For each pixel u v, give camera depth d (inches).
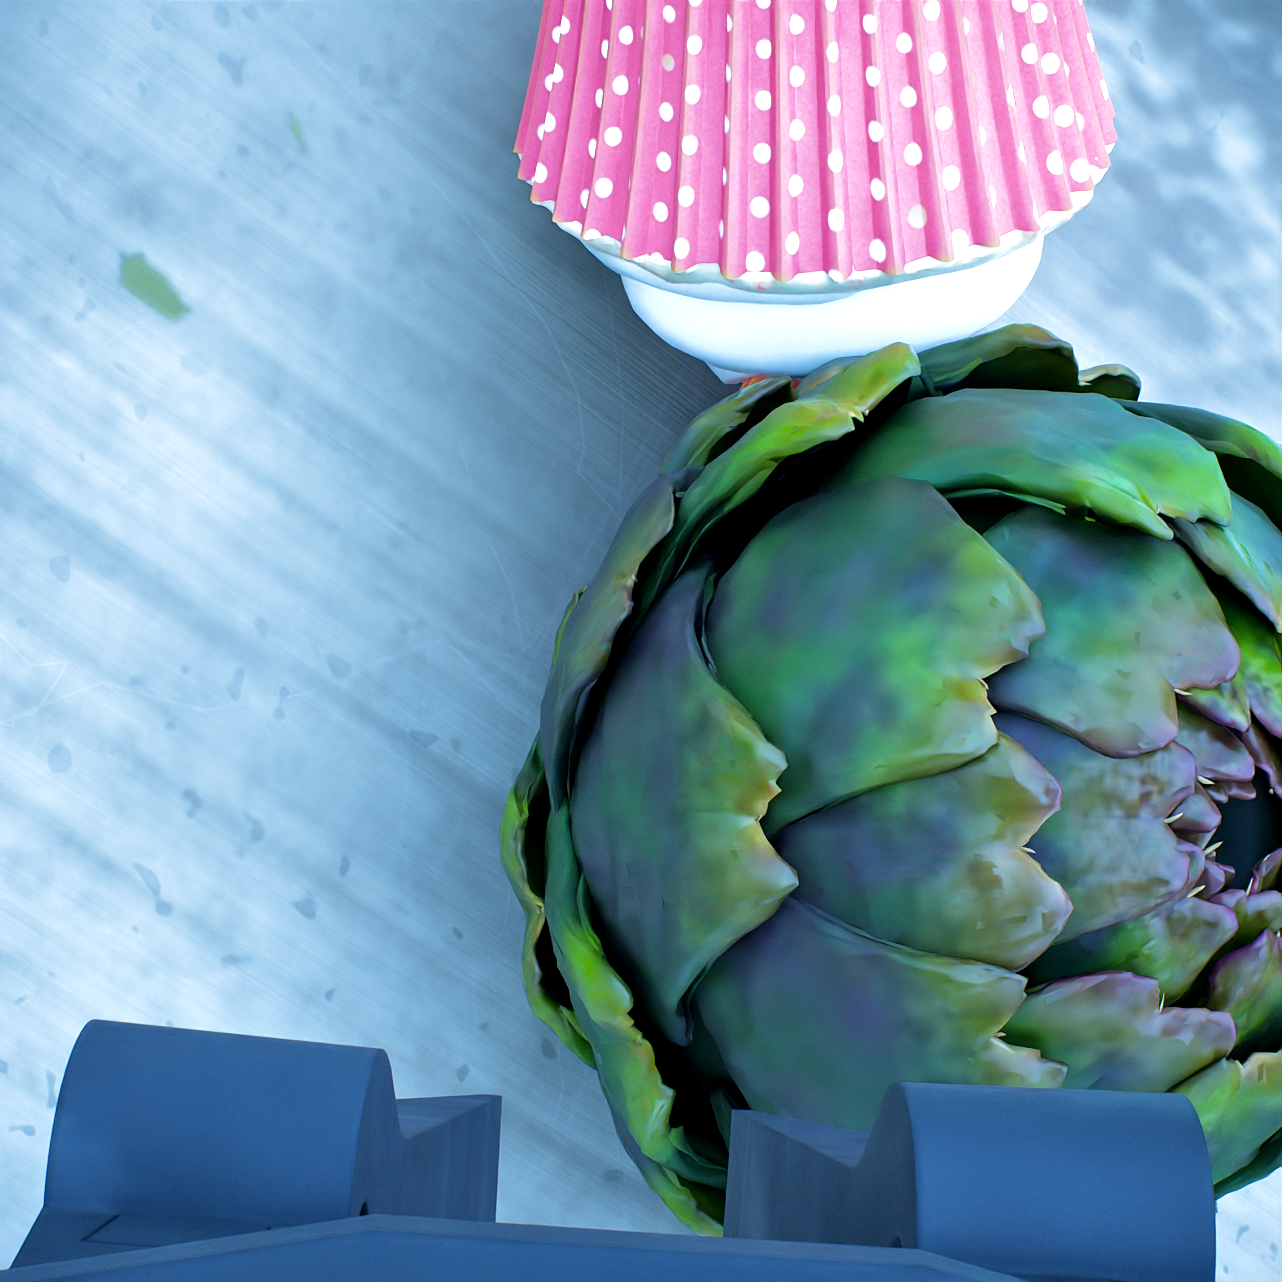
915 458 13.07
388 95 15.48
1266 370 17.73
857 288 14.15
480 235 15.61
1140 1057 12.40
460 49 15.69
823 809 12.53
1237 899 12.31
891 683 12.37
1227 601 12.83
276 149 15.18
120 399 14.67
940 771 12.22
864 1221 8.74
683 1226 15.47
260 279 15.06
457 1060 15.04
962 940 12.23
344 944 14.85
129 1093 8.15
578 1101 15.29
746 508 14.60
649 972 13.09
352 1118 8.14
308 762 14.88
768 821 12.61
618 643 13.93
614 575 13.64
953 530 12.59
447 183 15.57
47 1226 7.89
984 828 12.17
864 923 12.44
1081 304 17.21
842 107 13.86
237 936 14.62
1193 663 12.36
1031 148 14.31
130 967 14.37
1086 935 12.38
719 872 12.51
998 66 14.04
